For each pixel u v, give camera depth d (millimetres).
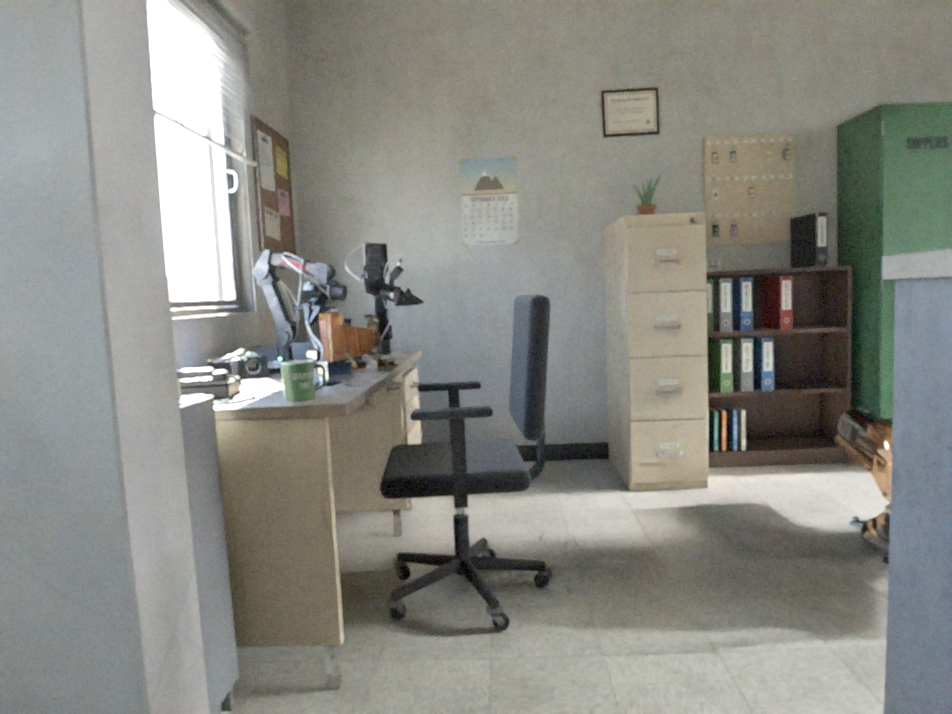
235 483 1652
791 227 3681
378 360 2323
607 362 3814
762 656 1757
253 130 3121
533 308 1926
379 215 3820
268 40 3414
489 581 2311
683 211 3755
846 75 3648
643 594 2156
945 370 959
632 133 3706
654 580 2256
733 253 3768
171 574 664
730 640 1847
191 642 698
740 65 3665
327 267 2594
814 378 3798
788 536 2583
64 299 571
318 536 1657
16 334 576
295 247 3700
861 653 1742
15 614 603
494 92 3729
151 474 635
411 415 1845
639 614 2024
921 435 1022
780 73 3661
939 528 985
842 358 3558
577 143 3740
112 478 586
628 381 3214
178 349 2343
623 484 3384
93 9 565
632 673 1712
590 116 3722
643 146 3728
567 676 1714
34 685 609
